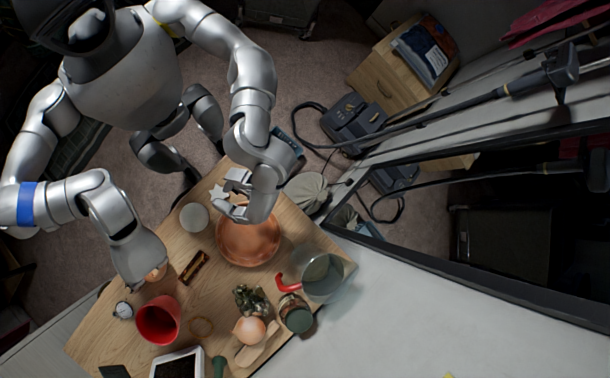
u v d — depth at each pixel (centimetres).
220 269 58.4
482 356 25.2
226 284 58.7
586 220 22.8
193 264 56.4
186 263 56.4
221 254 58.6
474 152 61.4
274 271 61.8
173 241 55.7
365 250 73.5
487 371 22.9
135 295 52.6
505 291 27.8
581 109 35.0
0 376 23.4
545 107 47.2
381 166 113.2
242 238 59.0
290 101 151.1
